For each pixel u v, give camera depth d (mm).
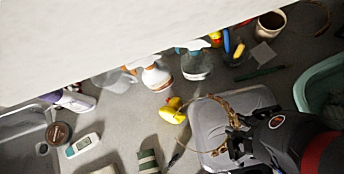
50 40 145
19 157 1063
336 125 645
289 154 269
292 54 761
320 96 709
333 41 753
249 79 760
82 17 135
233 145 427
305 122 273
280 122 293
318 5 794
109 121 794
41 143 1063
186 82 790
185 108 766
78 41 155
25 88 192
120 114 795
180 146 736
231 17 190
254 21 813
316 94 713
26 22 125
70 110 828
